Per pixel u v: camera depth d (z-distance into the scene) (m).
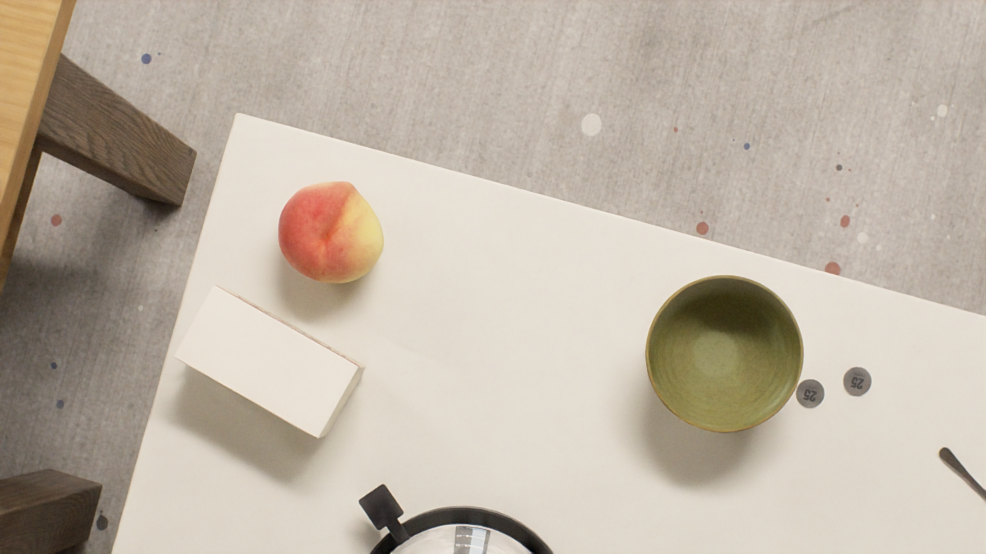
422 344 1.367
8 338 2.245
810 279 1.370
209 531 1.358
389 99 2.264
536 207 1.373
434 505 1.360
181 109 2.262
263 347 1.296
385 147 2.260
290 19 2.270
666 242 1.372
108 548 2.230
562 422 1.364
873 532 1.359
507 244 1.371
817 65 2.268
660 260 1.371
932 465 1.362
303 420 1.293
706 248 1.372
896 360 1.367
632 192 2.258
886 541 1.359
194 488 1.360
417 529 1.342
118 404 2.240
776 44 2.270
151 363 2.243
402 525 1.336
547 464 1.362
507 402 1.364
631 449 1.362
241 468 1.361
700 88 2.266
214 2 2.271
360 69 2.266
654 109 2.264
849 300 1.370
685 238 1.372
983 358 1.367
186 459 1.361
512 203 1.373
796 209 2.257
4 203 1.402
